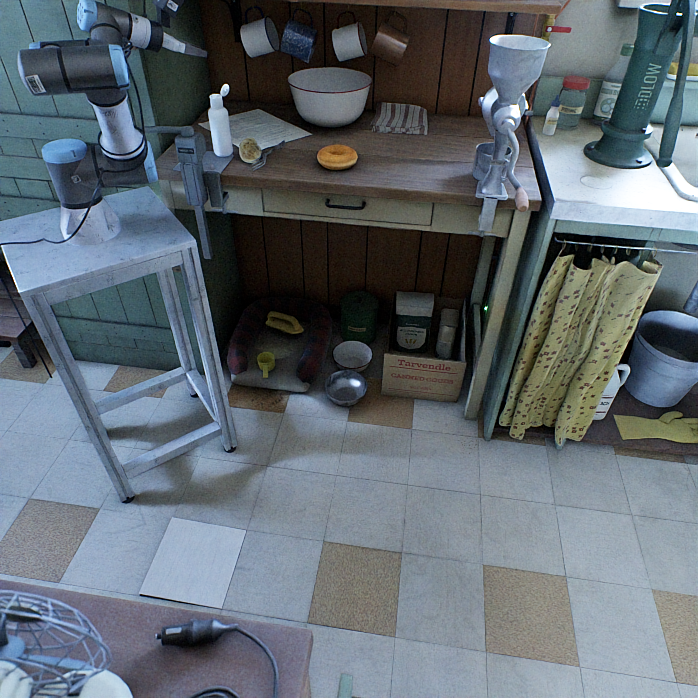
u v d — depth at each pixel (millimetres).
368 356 2116
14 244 1230
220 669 592
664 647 1362
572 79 1498
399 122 1619
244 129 1566
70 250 1216
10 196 1635
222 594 1439
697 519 1633
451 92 1661
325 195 1418
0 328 1973
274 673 584
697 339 1866
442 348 2101
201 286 1343
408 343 2127
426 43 1582
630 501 1675
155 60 1382
